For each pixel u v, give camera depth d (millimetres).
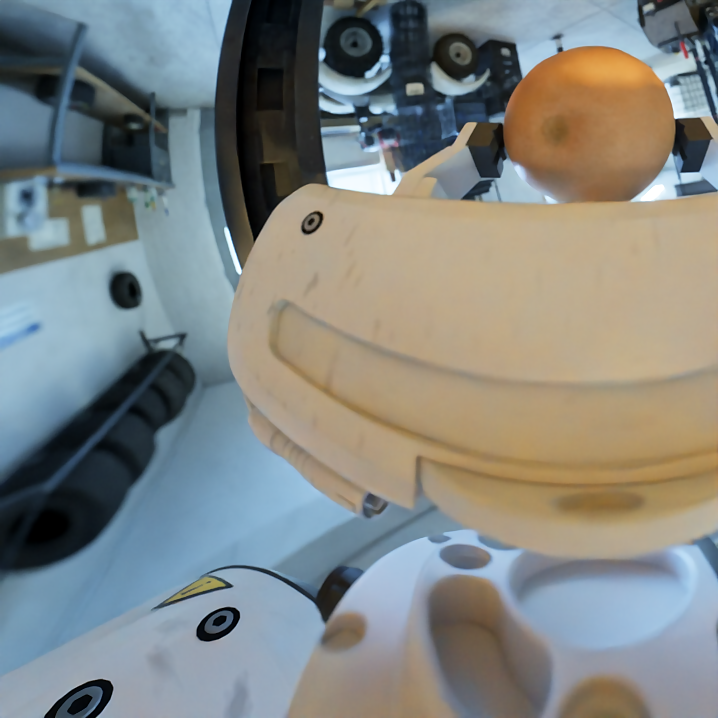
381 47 1407
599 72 81
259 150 175
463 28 1951
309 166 191
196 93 793
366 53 1332
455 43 1943
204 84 821
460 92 1978
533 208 57
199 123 937
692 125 96
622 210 56
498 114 2242
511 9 1887
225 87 119
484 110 2234
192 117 849
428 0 1459
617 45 3367
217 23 587
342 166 2399
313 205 51
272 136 193
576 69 83
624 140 77
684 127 97
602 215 55
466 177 91
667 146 86
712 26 1442
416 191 68
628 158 78
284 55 219
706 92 3687
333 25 1156
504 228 51
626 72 83
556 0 1929
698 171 98
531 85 88
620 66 83
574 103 80
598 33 2812
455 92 1945
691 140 89
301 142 189
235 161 121
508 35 2314
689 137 90
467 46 2037
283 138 206
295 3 233
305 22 208
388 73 1448
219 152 105
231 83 126
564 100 81
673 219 52
